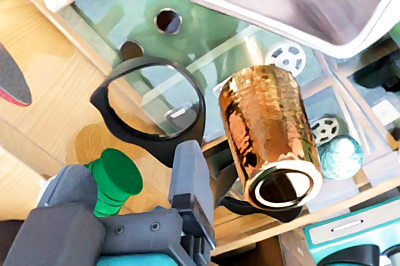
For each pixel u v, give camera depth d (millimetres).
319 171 167
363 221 650
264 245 1125
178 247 112
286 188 178
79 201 180
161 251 106
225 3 133
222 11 137
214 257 1234
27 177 328
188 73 225
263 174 167
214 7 135
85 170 194
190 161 148
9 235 365
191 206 124
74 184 179
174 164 151
